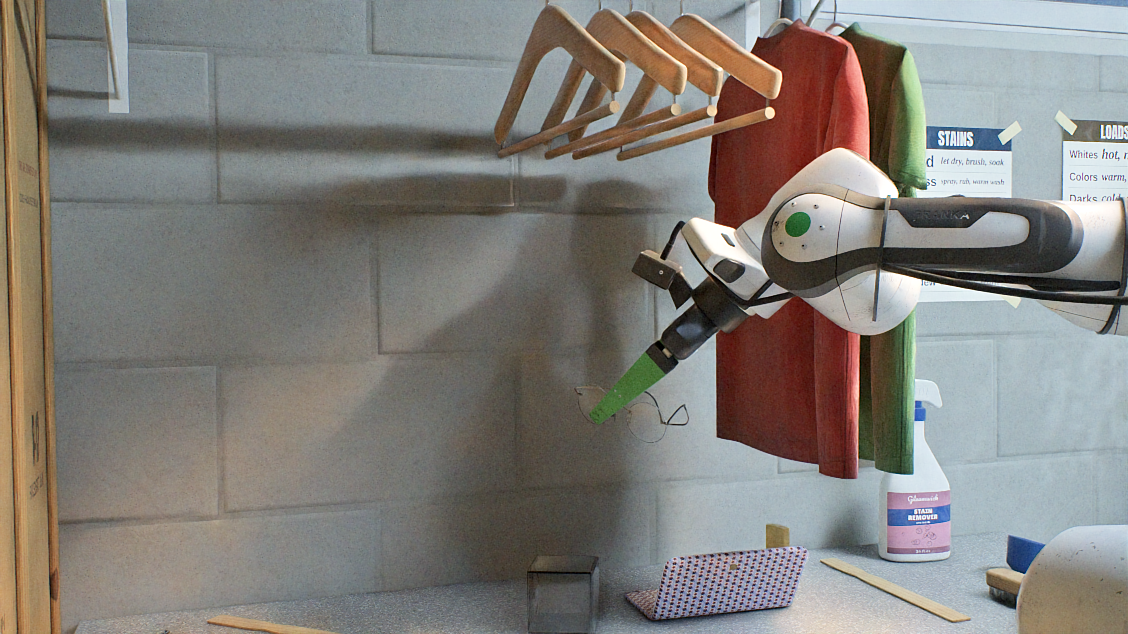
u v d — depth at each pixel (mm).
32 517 1194
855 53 1156
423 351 1482
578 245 1544
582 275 1547
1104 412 1833
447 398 1493
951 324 1736
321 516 1446
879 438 1214
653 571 1549
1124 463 1849
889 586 1450
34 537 1202
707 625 1309
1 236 1070
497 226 1507
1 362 1052
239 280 1407
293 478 1434
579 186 1542
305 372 1434
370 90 1450
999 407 1769
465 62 1491
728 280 1033
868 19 1783
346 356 1454
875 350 1218
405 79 1463
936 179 1717
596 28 1229
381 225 1459
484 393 1508
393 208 1467
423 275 1478
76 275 1348
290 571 1436
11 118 1108
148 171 1370
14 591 1104
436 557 1494
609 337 1562
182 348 1388
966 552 1636
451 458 1497
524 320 1523
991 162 1747
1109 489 1841
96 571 1364
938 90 1719
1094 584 527
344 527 1455
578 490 1558
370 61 1452
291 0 1417
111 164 1356
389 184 1461
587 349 1556
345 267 1447
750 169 1351
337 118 1438
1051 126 1784
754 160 1341
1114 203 839
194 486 1396
